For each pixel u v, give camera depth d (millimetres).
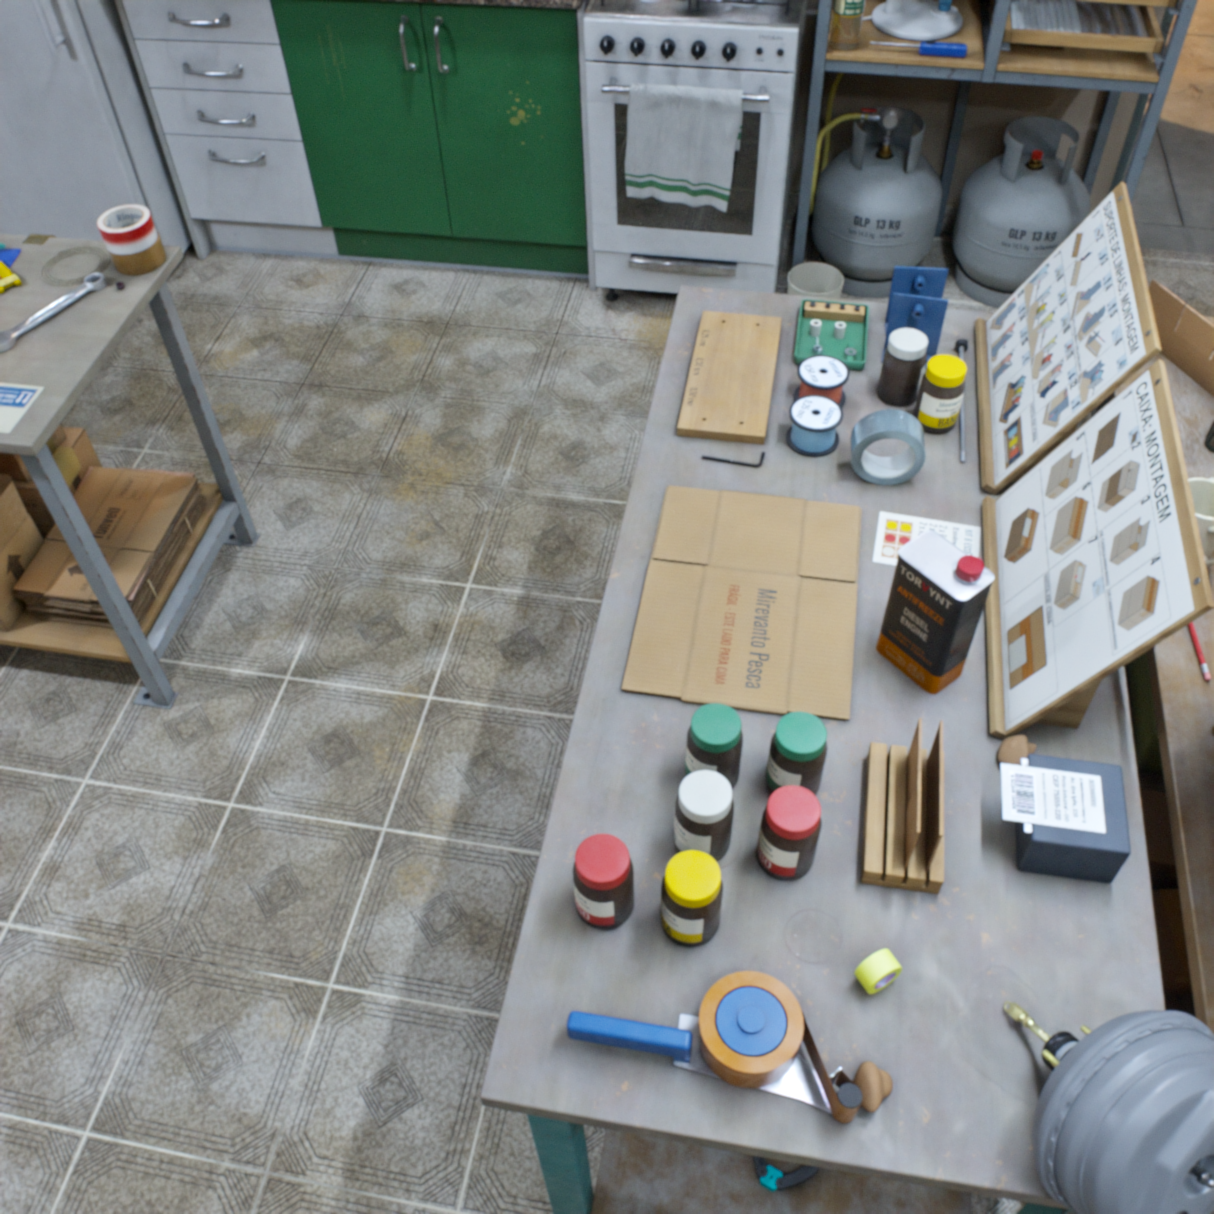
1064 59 2799
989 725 1491
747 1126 1179
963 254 3345
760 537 1709
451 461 3032
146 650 2415
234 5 3029
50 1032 2071
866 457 1782
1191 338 1811
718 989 1220
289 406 3199
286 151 3337
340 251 3649
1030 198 3145
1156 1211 1000
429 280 3574
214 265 3668
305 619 2694
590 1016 1213
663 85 2823
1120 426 1517
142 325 3470
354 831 2326
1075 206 3169
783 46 2748
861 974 1248
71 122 3185
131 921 2210
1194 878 1278
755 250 3174
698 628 1600
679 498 1767
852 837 1392
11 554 2442
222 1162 1920
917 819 1279
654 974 1288
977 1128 1170
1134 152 2891
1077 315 1742
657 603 1632
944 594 1396
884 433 1706
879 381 1904
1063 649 1428
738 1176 1683
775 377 1961
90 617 2469
